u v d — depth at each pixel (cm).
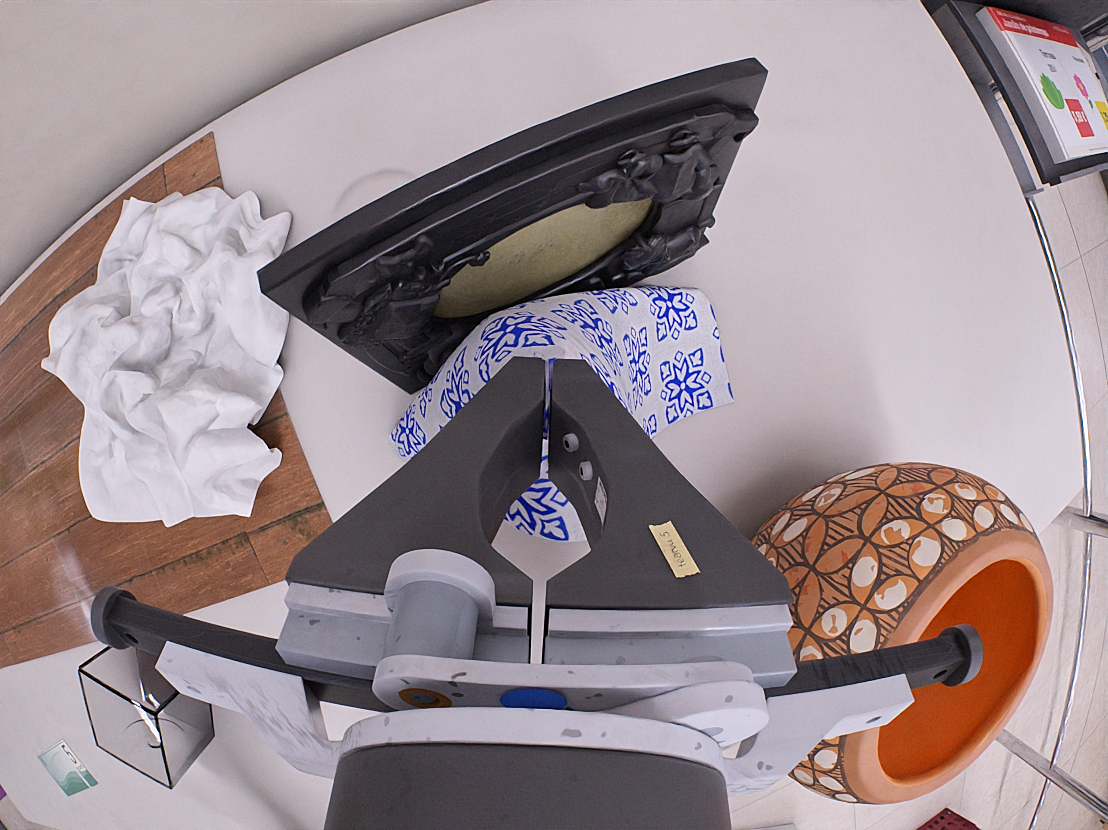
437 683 5.6
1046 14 33.0
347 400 30.0
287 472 29.7
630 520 9.3
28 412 28.2
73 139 21.4
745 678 5.6
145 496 28.5
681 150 17.3
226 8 20.2
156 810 30.5
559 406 12.3
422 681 5.6
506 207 16.3
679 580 8.2
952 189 31.4
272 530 29.8
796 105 30.5
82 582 29.1
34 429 28.3
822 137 30.6
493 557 8.5
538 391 12.7
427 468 10.2
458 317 24.6
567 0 29.4
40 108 16.8
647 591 8.0
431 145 29.5
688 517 9.4
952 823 124.1
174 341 26.7
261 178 29.0
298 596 7.5
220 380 27.3
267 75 28.4
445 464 10.4
